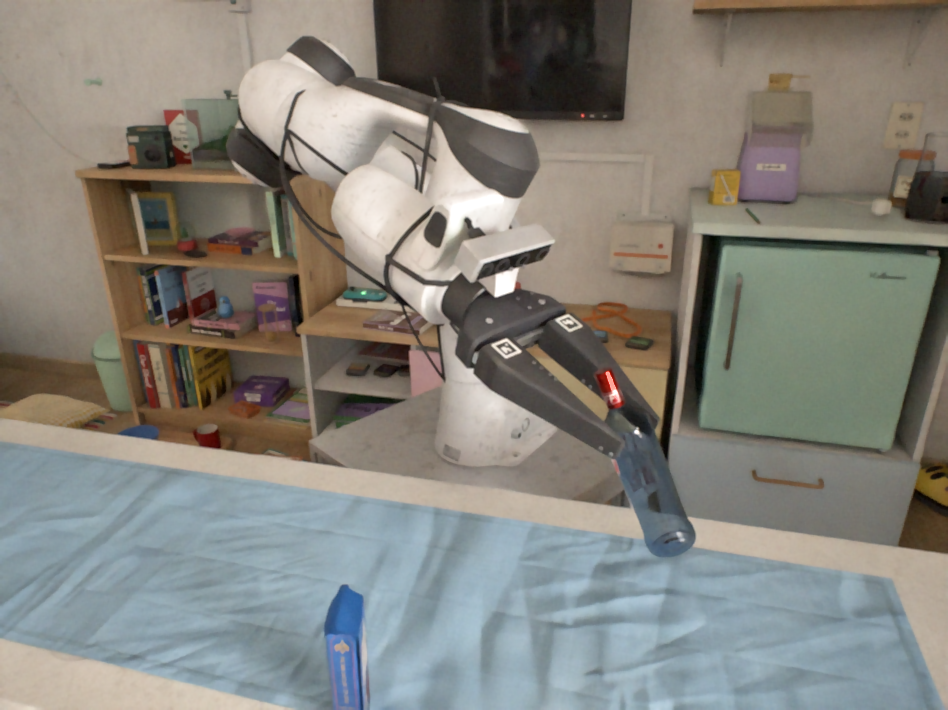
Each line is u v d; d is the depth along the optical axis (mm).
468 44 1935
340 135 779
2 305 2926
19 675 534
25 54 2443
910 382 1768
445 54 1961
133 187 2403
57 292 2821
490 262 550
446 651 551
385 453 1155
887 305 1588
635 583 620
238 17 2181
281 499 743
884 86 1825
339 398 2361
